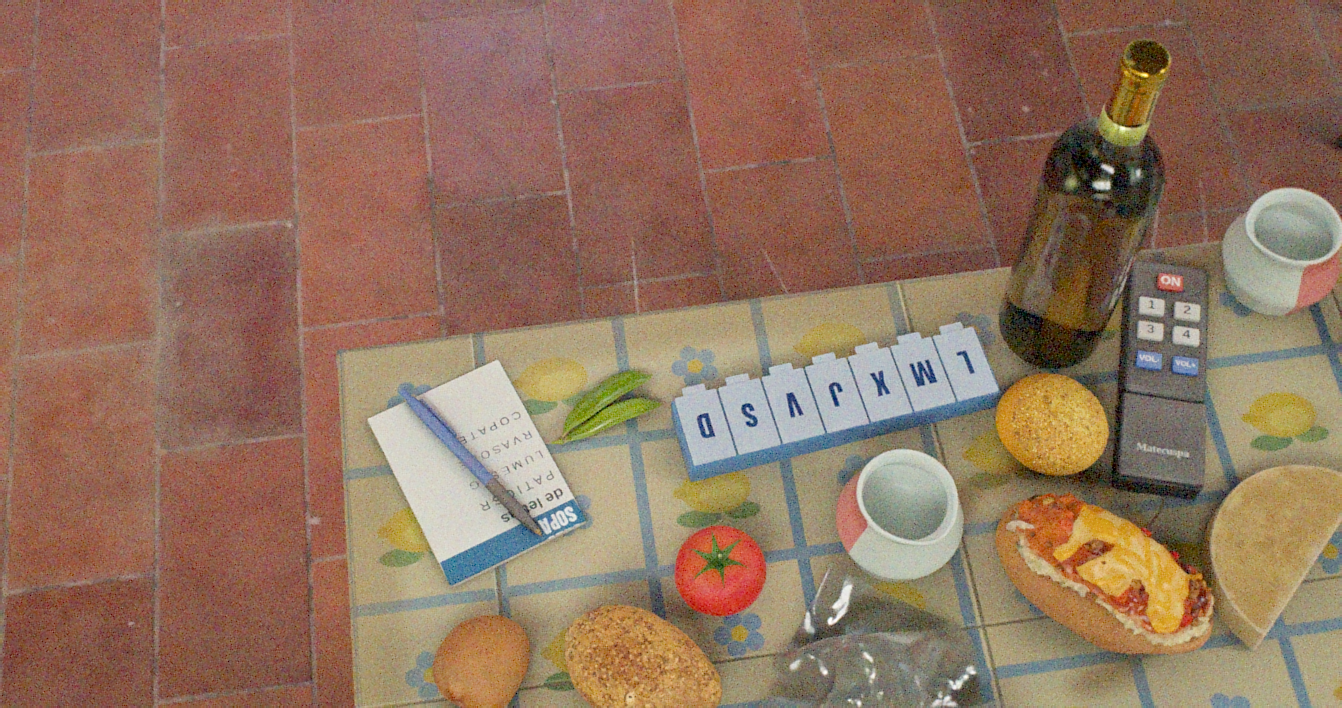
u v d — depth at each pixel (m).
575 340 1.195
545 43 2.286
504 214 2.151
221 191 2.171
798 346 1.191
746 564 1.064
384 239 2.134
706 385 1.177
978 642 1.085
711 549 1.070
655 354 1.189
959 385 1.145
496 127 2.218
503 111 2.231
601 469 1.146
